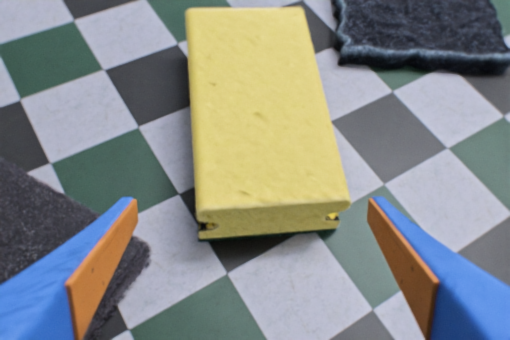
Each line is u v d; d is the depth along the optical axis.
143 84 0.314
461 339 0.080
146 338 0.227
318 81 0.273
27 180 0.249
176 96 0.311
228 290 0.243
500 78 0.346
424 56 0.331
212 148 0.241
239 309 0.238
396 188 0.286
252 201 0.226
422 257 0.100
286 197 0.229
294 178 0.235
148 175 0.276
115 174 0.275
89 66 0.318
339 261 0.257
